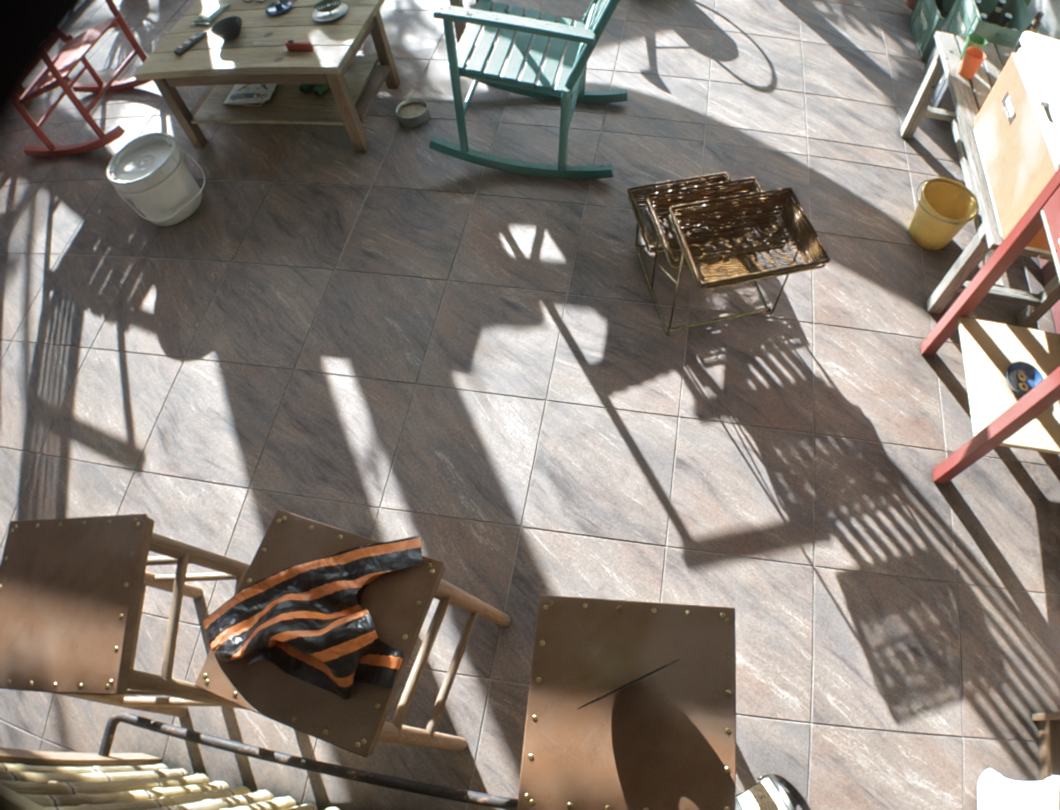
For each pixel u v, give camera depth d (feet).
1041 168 5.077
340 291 7.234
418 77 8.914
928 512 6.165
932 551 5.999
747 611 5.757
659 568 5.916
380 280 7.301
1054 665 5.533
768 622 5.717
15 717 5.179
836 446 6.457
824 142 8.372
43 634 3.298
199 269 7.399
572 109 7.664
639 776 3.086
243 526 6.045
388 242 7.544
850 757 5.236
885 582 5.873
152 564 4.340
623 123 8.461
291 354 6.872
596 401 6.652
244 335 6.981
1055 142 4.868
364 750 3.116
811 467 6.357
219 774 5.100
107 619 3.352
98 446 6.391
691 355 6.899
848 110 8.687
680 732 3.174
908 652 5.604
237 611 3.345
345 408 6.594
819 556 5.976
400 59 9.118
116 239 7.648
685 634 3.377
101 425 6.498
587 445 6.438
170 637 3.829
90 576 3.453
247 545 5.966
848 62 9.200
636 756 3.125
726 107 8.639
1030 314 6.891
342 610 3.395
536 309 7.138
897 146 8.388
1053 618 5.718
